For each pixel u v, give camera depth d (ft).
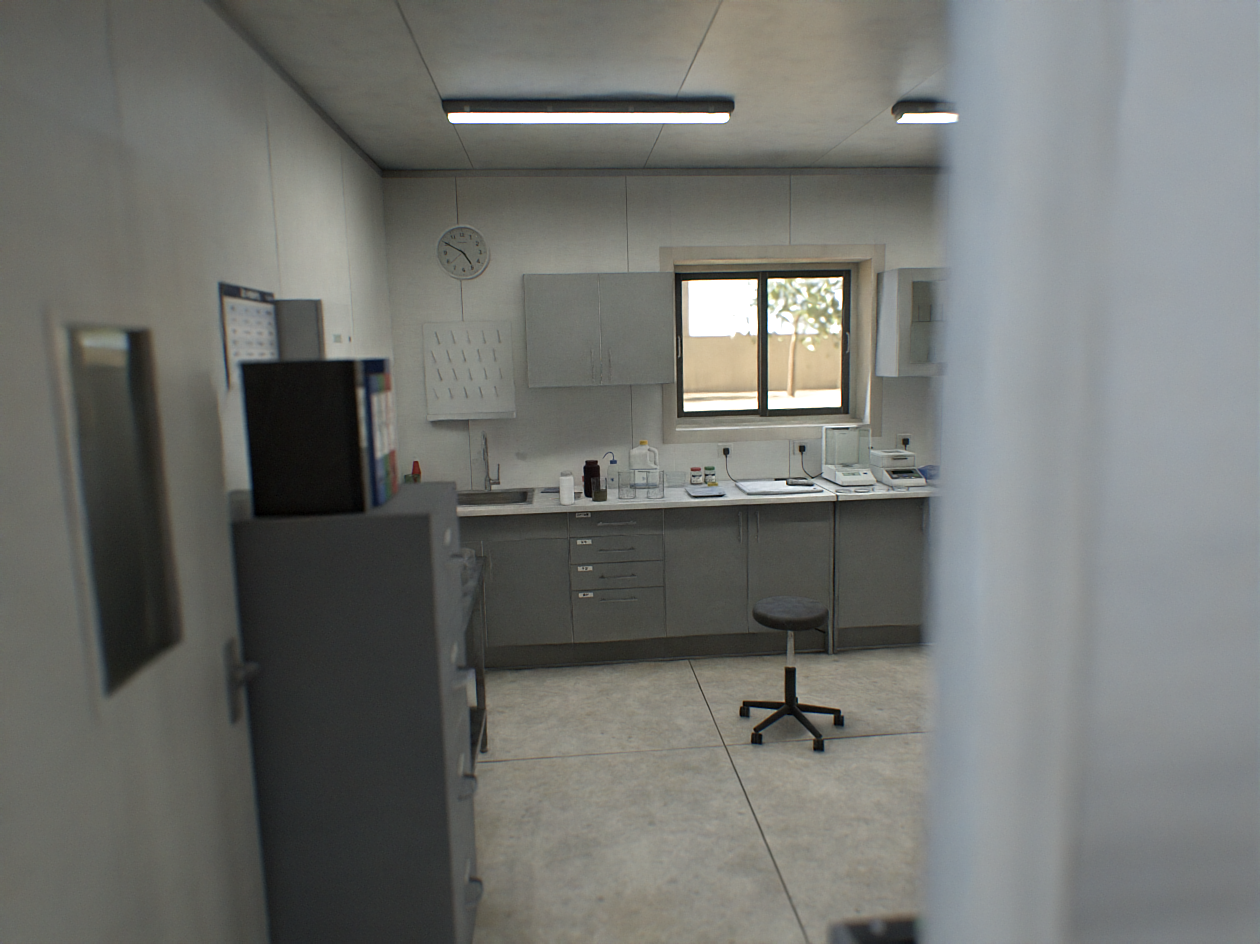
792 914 7.827
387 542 6.069
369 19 7.984
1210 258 1.947
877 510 14.089
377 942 6.504
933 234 15.444
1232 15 1.871
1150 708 2.100
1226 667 2.104
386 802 6.349
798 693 12.814
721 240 15.098
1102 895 2.164
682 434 15.510
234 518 6.062
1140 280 1.938
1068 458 1.956
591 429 15.364
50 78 4.924
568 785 10.259
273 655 6.109
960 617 2.097
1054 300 1.899
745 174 14.965
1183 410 1.994
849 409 16.524
